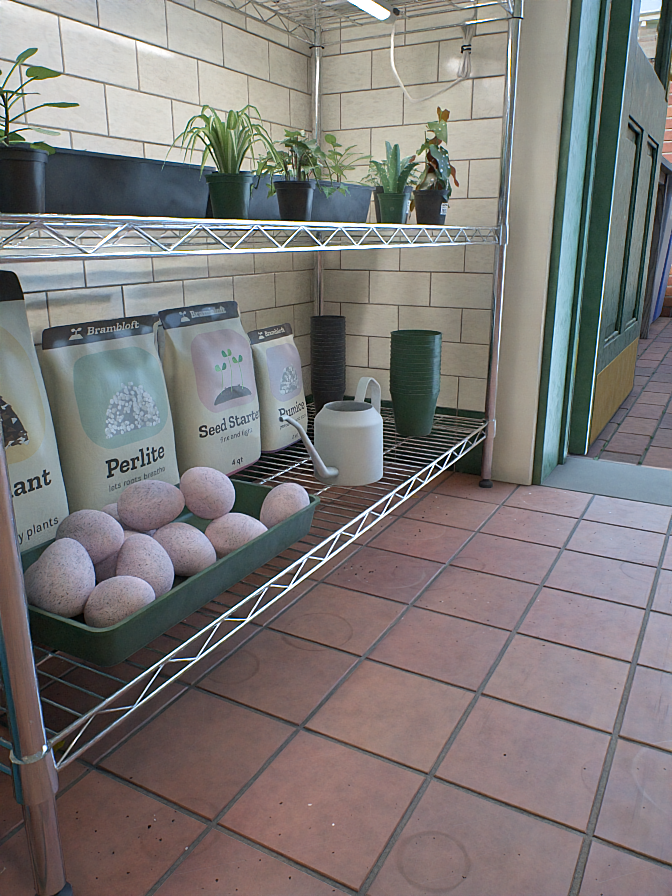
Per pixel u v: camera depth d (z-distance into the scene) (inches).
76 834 26.08
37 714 21.09
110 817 26.84
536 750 30.27
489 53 55.15
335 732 31.39
